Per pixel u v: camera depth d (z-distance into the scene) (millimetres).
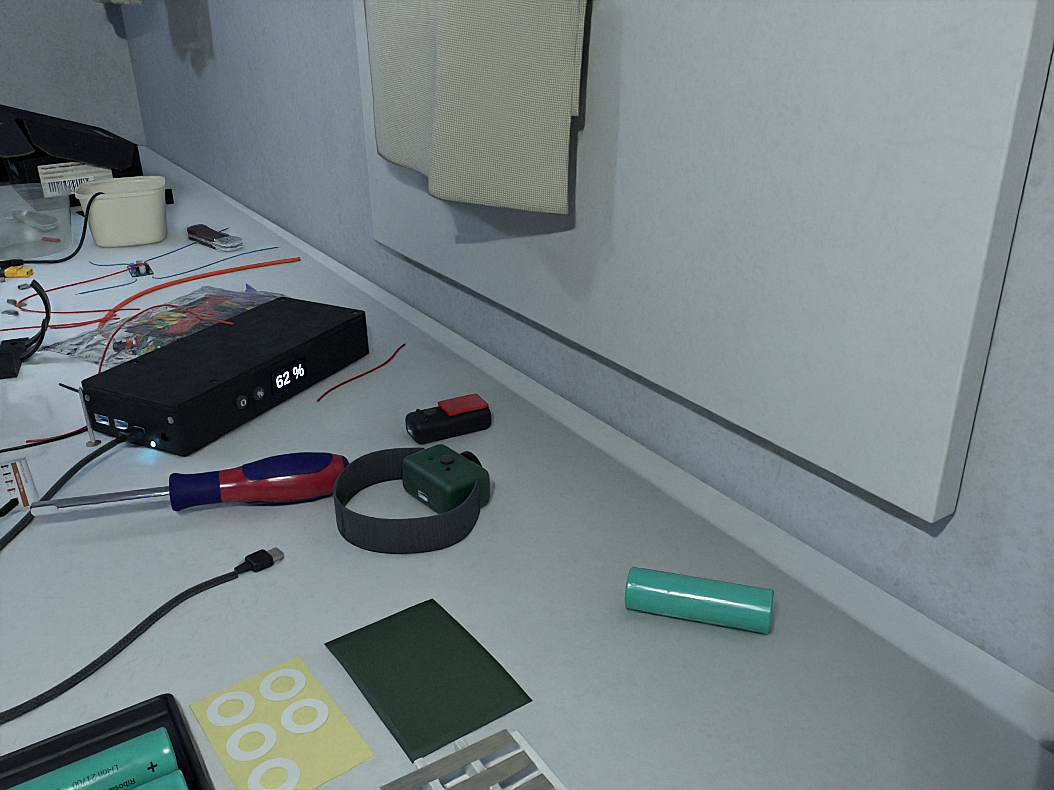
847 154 400
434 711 389
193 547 510
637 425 622
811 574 477
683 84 475
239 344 689
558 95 528
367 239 958
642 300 549
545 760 366
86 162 1288
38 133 1255
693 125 476
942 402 389
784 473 512
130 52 1764
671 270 519
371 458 560
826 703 392
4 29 1651
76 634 443
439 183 580
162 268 1023
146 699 401
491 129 557
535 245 637
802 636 432
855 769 359
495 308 754
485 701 394
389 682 405
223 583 478
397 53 662
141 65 1706
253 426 649
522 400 682
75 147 1283
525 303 668
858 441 433
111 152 1314
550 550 501
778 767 360
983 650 427
